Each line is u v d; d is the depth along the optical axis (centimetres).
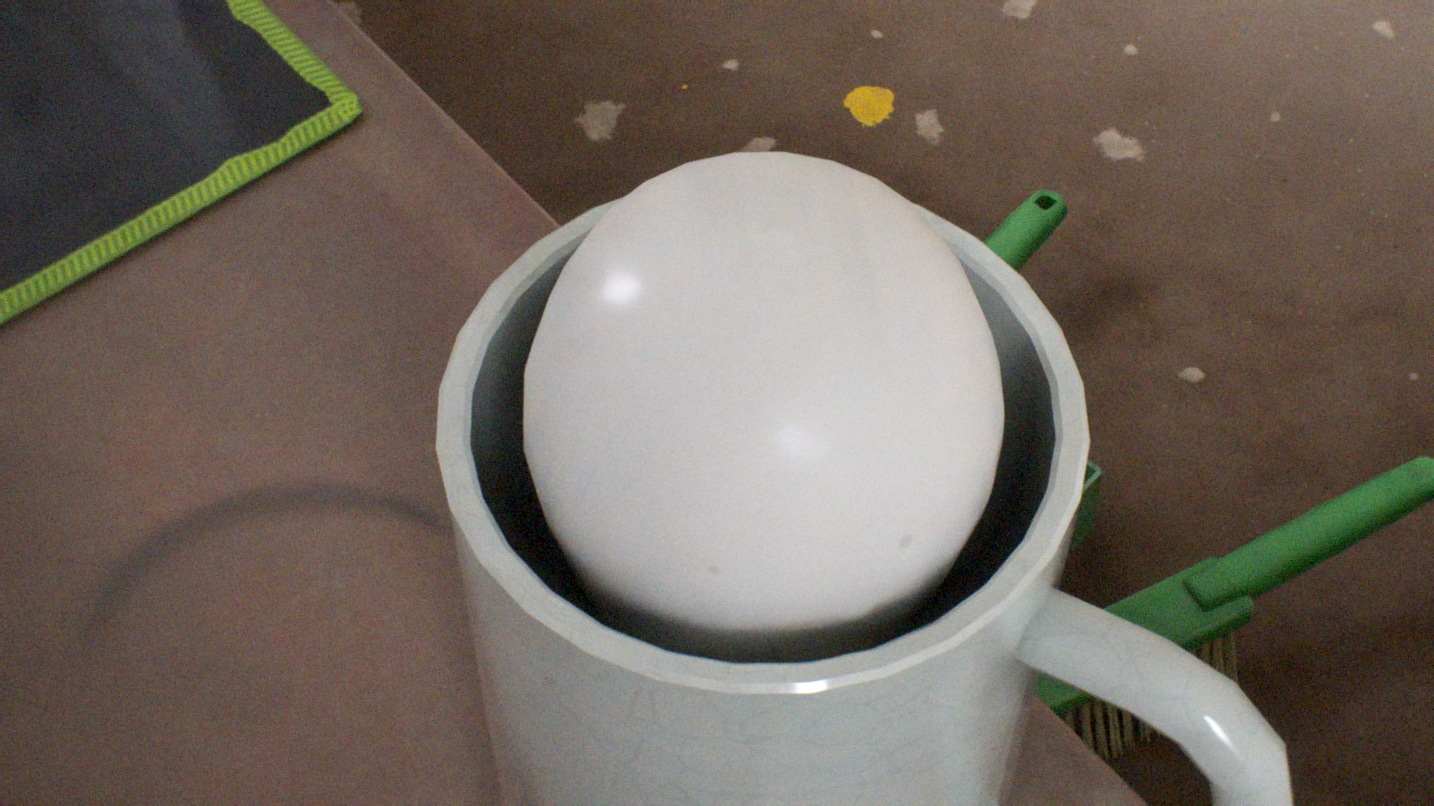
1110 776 43.6
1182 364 160.7
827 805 36.3
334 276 49.3
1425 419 158.6
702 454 33.6
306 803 43.0
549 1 177.4
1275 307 163.3
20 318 48.6
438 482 46.7
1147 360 160.9
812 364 33.5
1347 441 157.6
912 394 34.0
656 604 35.1
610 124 171.2
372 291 49.1
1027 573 35.1
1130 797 43.3
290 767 43.4
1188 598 143.7
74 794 43.1
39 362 48.1
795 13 177.1
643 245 34.5
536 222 50.1
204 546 45.8
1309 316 163.0
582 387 34.3
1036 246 159.2
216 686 44.3
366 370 48.1
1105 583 151.7
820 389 33.5
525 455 36.3
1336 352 161.4
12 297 48.7
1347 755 145.5
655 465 33.9
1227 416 158.6
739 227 34.2
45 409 47.5
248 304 48.9
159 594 45.3
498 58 174.4
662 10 177.1
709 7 177.3
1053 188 168.6
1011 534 39.6
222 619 45.0
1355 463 156.7
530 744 37.6
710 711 34.5
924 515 34.6
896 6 177.6
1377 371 160.6
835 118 171.8
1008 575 35.1
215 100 51.6
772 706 34.3
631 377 33.9
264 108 51.5
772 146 170.3
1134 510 154.6
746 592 34.4
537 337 35.8
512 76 173.5
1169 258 165.5
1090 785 43.4
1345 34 176.7
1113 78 174.1
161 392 47.7
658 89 173.0
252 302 48.9
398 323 48.7
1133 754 145.4
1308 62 175.2
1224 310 163.2
